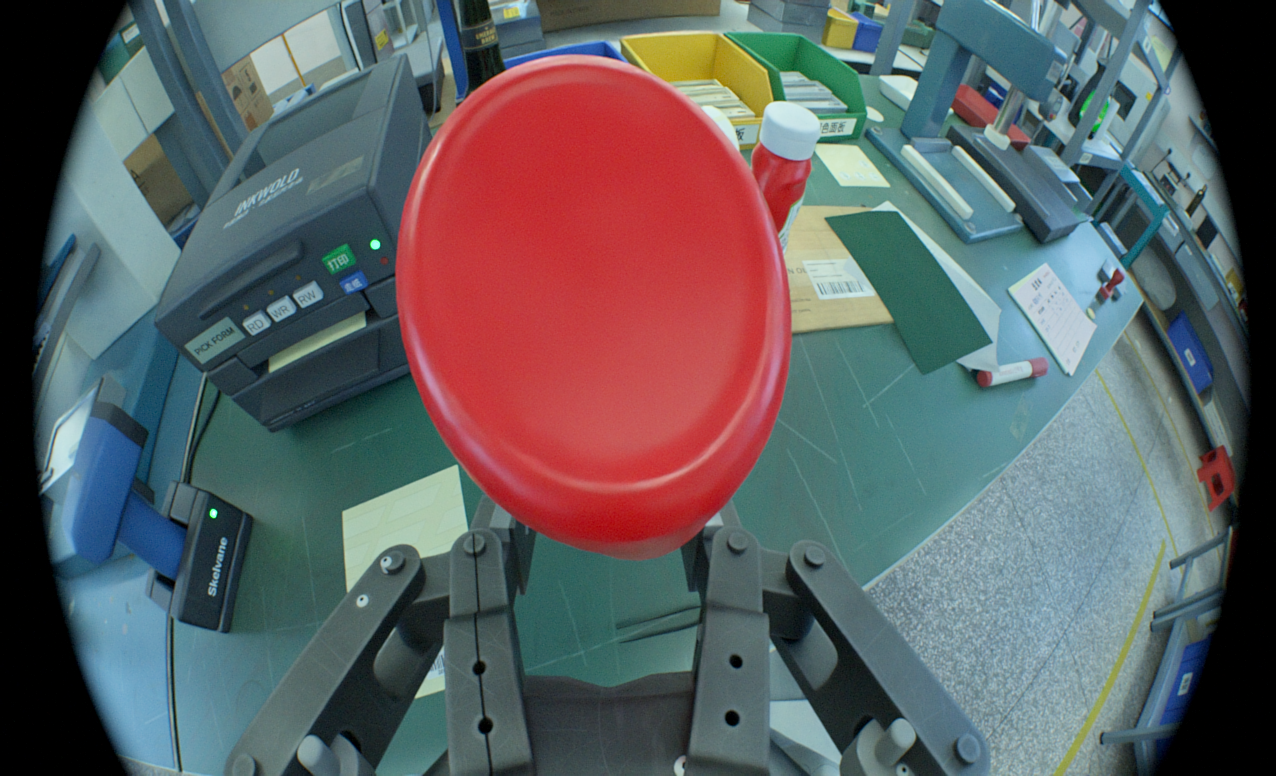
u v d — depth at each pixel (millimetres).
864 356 344
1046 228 450
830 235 420
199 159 394
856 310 366
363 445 293
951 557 951
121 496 122
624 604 246
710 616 64
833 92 569
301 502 265
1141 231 1478
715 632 62
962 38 375
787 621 83
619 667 227
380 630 61
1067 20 1467
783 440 304
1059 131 596
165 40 200
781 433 306
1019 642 802
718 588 76
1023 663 769
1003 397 326
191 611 167
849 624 67
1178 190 1044
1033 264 443
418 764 188
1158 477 998
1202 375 993
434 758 191
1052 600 843
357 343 262
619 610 244
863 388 328
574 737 51
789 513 276
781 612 82
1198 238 899
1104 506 972
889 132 552
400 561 72
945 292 390
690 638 236
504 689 51
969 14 346
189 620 163
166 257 334
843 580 76
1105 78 399
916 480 286
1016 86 328
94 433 107
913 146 516
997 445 300
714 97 524
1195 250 846
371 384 306
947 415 315
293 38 1542
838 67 536
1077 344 365
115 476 118
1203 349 1040
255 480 270
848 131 535
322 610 228
